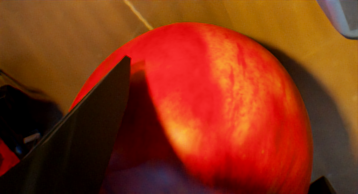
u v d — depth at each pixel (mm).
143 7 142
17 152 134
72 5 138
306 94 168
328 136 178
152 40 119
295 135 111
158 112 100
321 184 130
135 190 98
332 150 182
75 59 146
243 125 101
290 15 152
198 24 127
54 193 62
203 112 100
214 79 105
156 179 97
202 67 107
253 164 100
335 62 164
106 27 143
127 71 100
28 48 141
